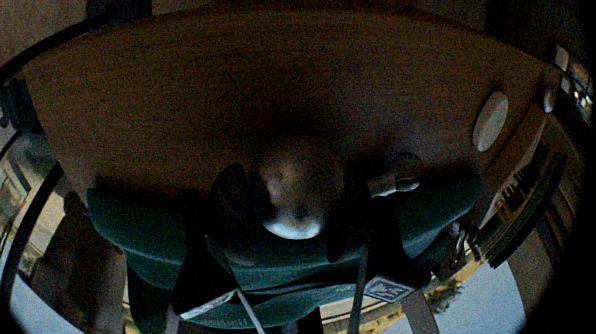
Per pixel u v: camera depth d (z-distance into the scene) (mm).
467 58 88
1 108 153
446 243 207
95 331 452
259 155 81
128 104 88
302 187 66
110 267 972
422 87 95
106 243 1066
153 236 98
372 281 52
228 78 86
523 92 109
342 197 71
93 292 687
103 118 90
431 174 131
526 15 707
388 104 98
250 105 92
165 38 76
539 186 111
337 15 77
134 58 78
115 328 708
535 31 630
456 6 775
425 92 96
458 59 88
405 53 86
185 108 91
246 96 90
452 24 84
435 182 138
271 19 77
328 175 69
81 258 822
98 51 74
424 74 91
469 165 139
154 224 102
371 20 79
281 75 87
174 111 91
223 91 89
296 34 80
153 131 95
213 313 181
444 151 121
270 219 69
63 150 99
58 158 102
